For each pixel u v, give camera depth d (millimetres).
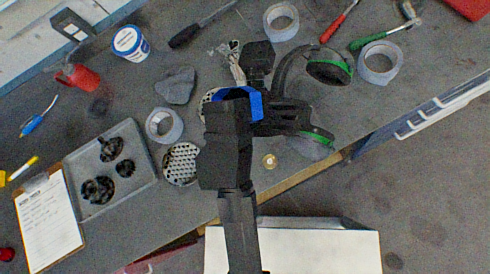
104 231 876
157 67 979
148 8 997
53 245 905
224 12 964
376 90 771
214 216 800
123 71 1014
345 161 1557
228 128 325
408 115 913
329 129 778
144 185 846
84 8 902
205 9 988
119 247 850
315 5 883
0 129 1100
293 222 1449
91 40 963
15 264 929
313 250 745
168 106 928
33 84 1052
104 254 857
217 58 926
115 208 886
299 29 876
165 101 936
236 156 326
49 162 998
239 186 338
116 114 975
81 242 881
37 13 823
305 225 1431
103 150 903
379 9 826
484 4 739
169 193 852
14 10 789
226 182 338
